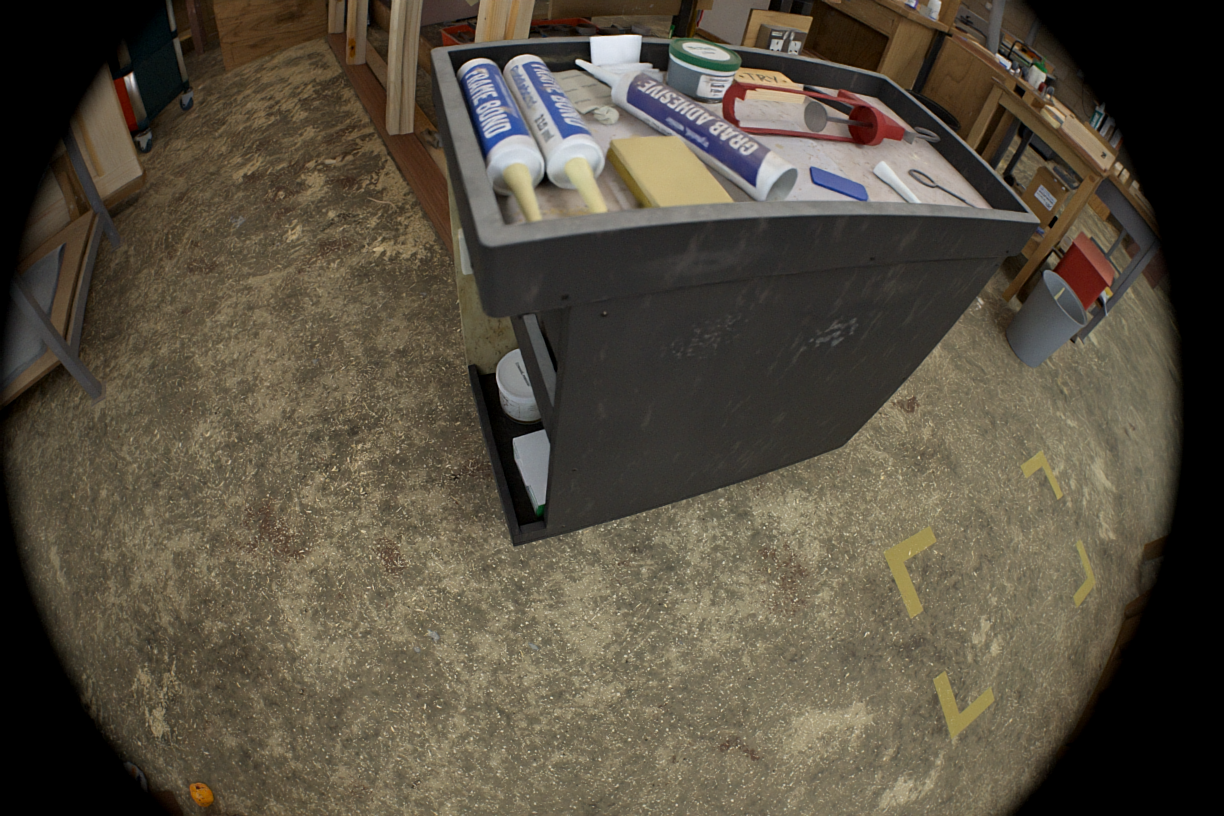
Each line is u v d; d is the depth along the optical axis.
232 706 0.770
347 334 1.286
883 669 0.962
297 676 0.841
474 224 0.339
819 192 0.492
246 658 0.835
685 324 0.494
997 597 1.062
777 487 1.187
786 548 1.109
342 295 1.353
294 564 0.966
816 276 0.491
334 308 1.327
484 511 1.088
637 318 0.463
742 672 0.955
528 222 0.342
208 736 0.715
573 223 0.346
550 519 0.844
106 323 1.216
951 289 0.617
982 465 1.285
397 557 1.011
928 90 1.897
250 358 1.215
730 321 0.514
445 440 1.164
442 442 1.160
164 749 0.659
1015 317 1.575
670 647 0.975
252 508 1.012
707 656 0.970
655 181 0.414
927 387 1.414
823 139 0.569
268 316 1.292
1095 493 1.280
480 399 0.991
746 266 0.425
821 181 0.498
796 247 0.422
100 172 1.311
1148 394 1.686
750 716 0.904
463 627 0.955
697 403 0.649
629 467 0.756
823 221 0.401
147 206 1.539
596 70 0.531
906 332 0.686
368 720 0.823
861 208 0.410
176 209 1.528
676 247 0.381
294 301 1.328
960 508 1.201
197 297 1.306
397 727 0.826
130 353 1.171
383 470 1.107
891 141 0.618
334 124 1.854
